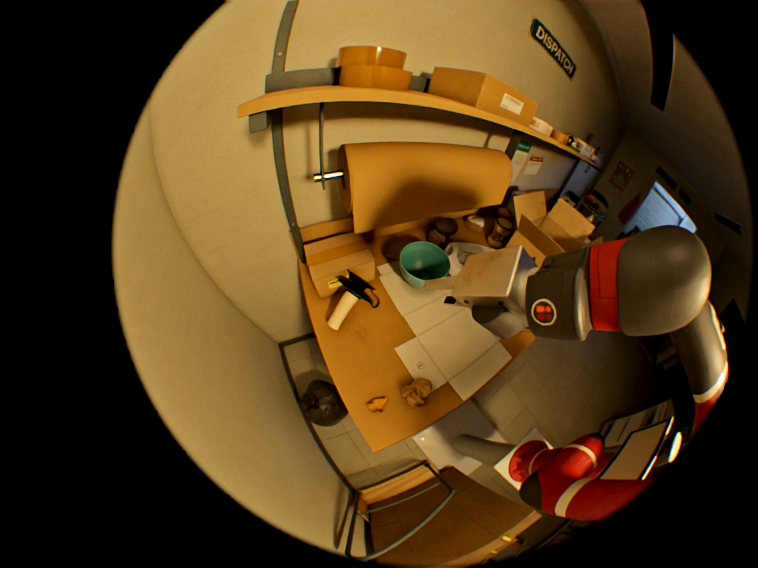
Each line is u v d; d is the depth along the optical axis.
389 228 0.884
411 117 0.582
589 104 1.024
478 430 0.981
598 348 1.651
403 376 0.505
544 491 0.122
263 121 0.168
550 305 0.131
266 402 0.478
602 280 0.116
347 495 0.373
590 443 0.205
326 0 0.143
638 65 0.413
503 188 0.673
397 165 0.408
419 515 0.276
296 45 0.218
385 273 0.752
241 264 0.539
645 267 0.084
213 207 0.345
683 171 1.180
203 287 0.374
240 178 0.372
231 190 0.369
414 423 0.407
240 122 0.271
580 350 1.609
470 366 0.568
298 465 0.322
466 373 0.548
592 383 1.315
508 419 1.066
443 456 0.807
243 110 0.130
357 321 0.592
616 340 1.770
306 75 0.274
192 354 0.188
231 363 0.387
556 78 0.698
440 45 0.407
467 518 0.208
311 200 0.594
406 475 0.631
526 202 0.840
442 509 0.307
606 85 0.918
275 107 0.161
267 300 0.742
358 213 0.413
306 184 0.543
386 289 0.704
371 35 0.301
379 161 0.385
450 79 0.381
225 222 0.407
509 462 0.387
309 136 0.442
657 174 1.868
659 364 1.311
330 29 0.231
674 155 1.143
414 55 0.408
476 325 0.684
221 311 0.464
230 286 0.546
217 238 0.408
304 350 1.117
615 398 1.144
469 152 0.536
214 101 0.166
